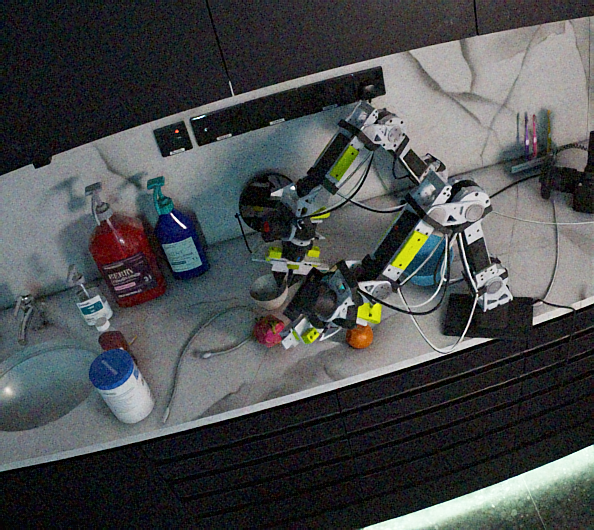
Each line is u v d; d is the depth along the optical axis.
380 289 1.227
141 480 1.579
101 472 1.528
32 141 1.188
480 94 1.720
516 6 1.193
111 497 1.612
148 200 1.740
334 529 1.960
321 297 1.220
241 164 1.727
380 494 1.896
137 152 1.639
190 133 1.637
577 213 1.653
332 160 1.470
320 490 1.769
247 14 1.119
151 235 1.816
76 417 1.491
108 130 1.212
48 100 1.141
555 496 2.001
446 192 1.141
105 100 1.170
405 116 1.726
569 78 1.731
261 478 1.718
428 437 1.698
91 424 1.466
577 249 1.554
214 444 1.527
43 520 1.647
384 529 2.076
